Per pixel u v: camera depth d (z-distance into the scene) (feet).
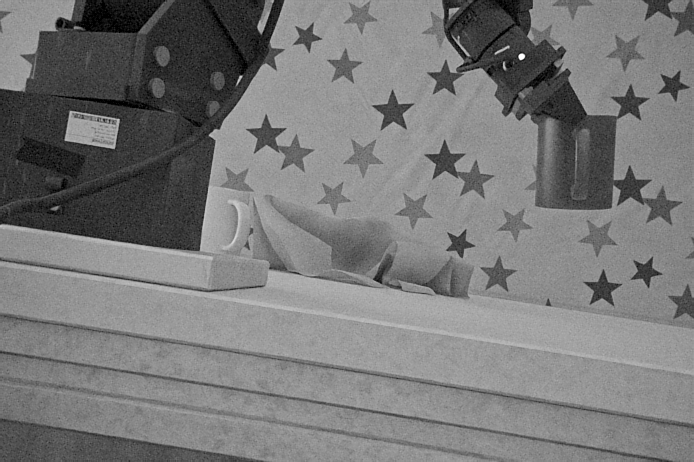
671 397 1.208
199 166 1.610
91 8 1.635
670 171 5.216
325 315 1.244
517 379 1.222
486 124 5.296
